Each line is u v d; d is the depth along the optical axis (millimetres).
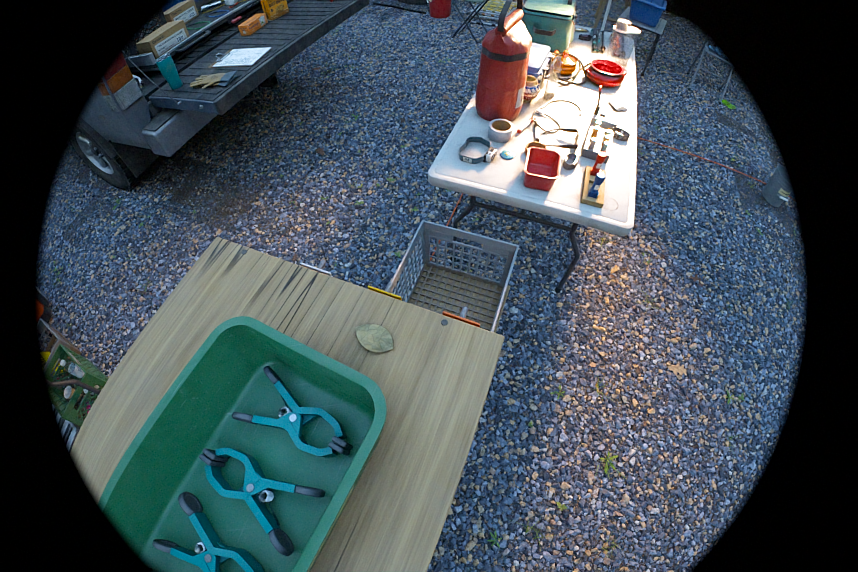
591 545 1218
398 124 2666
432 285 1501
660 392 1509
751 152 2445
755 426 1380
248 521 279
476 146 1318
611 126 1349
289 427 302
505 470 1389
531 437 1445
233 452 290
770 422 1373
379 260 1981
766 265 1853
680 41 3672
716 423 1409
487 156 1239
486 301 1446
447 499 289
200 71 1695
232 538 271
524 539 1246
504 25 1066
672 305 1744
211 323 389
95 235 2231
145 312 1856
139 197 2395
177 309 401
